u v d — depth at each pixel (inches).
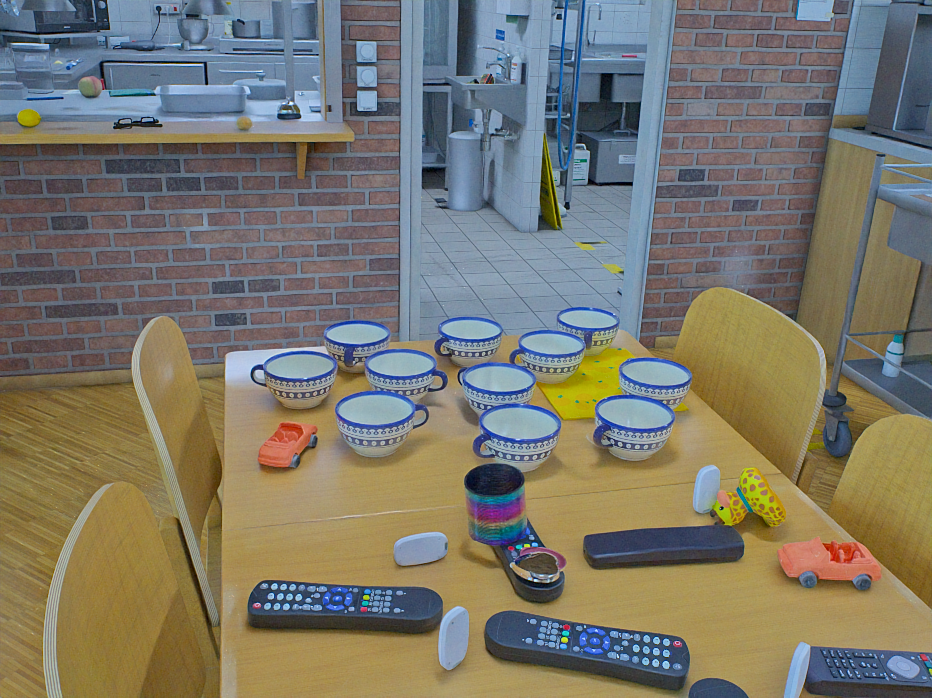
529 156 207.12
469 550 44.43
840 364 112.96
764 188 142.23
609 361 66.84
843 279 140.13
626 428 51.49
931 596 45.93
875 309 133.35
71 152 116.72
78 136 107.11
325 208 127.28
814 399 54.81
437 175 271.91
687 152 136.99
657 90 133.08
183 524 47.01
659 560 43.56
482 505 42.59
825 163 142.76
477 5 239.79
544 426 53.57
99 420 118.52
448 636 35.84
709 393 67.34
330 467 51.46
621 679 36.53
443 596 41.06
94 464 108.03
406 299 136.13
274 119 122.31
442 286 174.44
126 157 118.63
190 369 60.92
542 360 61.16
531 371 62.31
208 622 50.19
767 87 135.94
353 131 124.09
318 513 47.04
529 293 172.22
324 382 57.23
